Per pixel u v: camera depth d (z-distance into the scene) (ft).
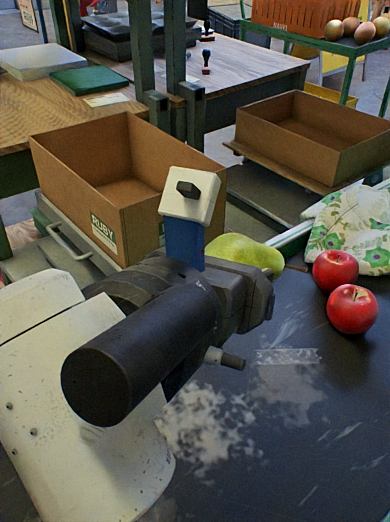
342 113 5.174
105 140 4.248
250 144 5.141
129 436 0.721
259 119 4.891
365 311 2.439
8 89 5.016
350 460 2.037
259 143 5.024
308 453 2.056
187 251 1.104
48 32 17.901
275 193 5.078
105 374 0.606
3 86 5.081
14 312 0.689
